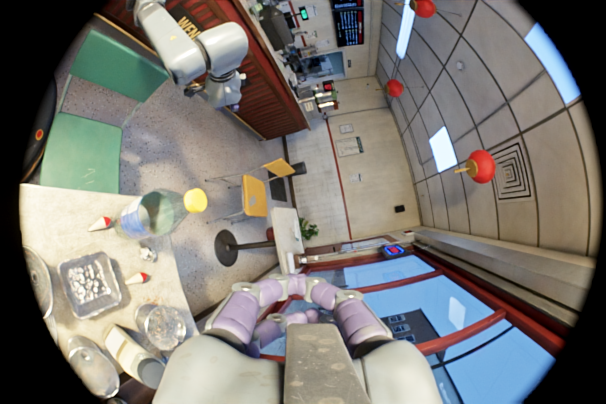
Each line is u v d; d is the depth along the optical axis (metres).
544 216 0.551
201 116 1.542
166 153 1.095
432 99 2.000
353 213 4.060
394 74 2.903
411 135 3.234
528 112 0.513
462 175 1.841
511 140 0.834
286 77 1.609
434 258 1.611
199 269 1.268
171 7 0.365
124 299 0.220
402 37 1.785
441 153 2.251
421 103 2.373
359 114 4.117
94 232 0.187
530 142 0.603
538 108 0.385
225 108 1.767
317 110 2.497
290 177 4.395
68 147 0.158
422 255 1.879
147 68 0.263
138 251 0.308
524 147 0.690
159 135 1.012
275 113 2.229
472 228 1.748
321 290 0.134
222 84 0.283
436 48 1.301
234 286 0.111
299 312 0.164
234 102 0.340
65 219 0.107
